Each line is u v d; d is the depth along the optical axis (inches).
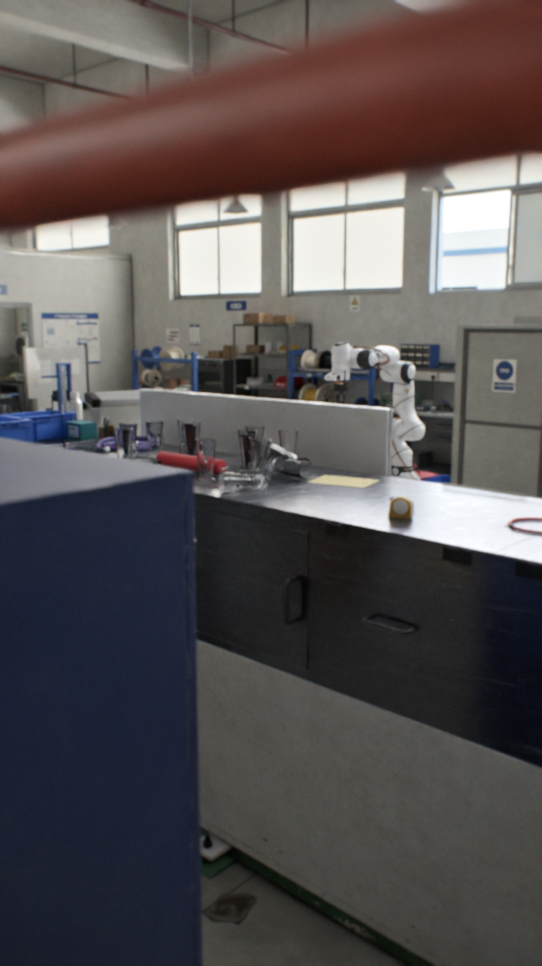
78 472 42.01
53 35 287.58
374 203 398.86
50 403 491.62
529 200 348.06
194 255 490.91
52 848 39.34
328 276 426.29
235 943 98.84
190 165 9.99
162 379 516.71
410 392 176.18
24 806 37.87
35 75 301.68
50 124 11.81
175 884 45.79
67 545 37.73
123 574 40.31
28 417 151.25
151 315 515.18
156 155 10.28
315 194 9.80
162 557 41.99
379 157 8.44
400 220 391.45
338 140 8.50
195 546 43.64
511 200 354.23
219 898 106.57
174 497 42.06
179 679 43.97
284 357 445.90
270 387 433.58
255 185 9.74
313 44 8.73
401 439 179.27
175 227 495.51
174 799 44.87
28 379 422.26
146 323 519.52
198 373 466.11
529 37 6.91
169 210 11.18
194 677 44.83
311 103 8.52
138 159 10.52
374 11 275.98
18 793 37.55
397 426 177.91
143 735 42.62
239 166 9.53
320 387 413.95
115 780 41.64
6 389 622.77
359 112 8.21
